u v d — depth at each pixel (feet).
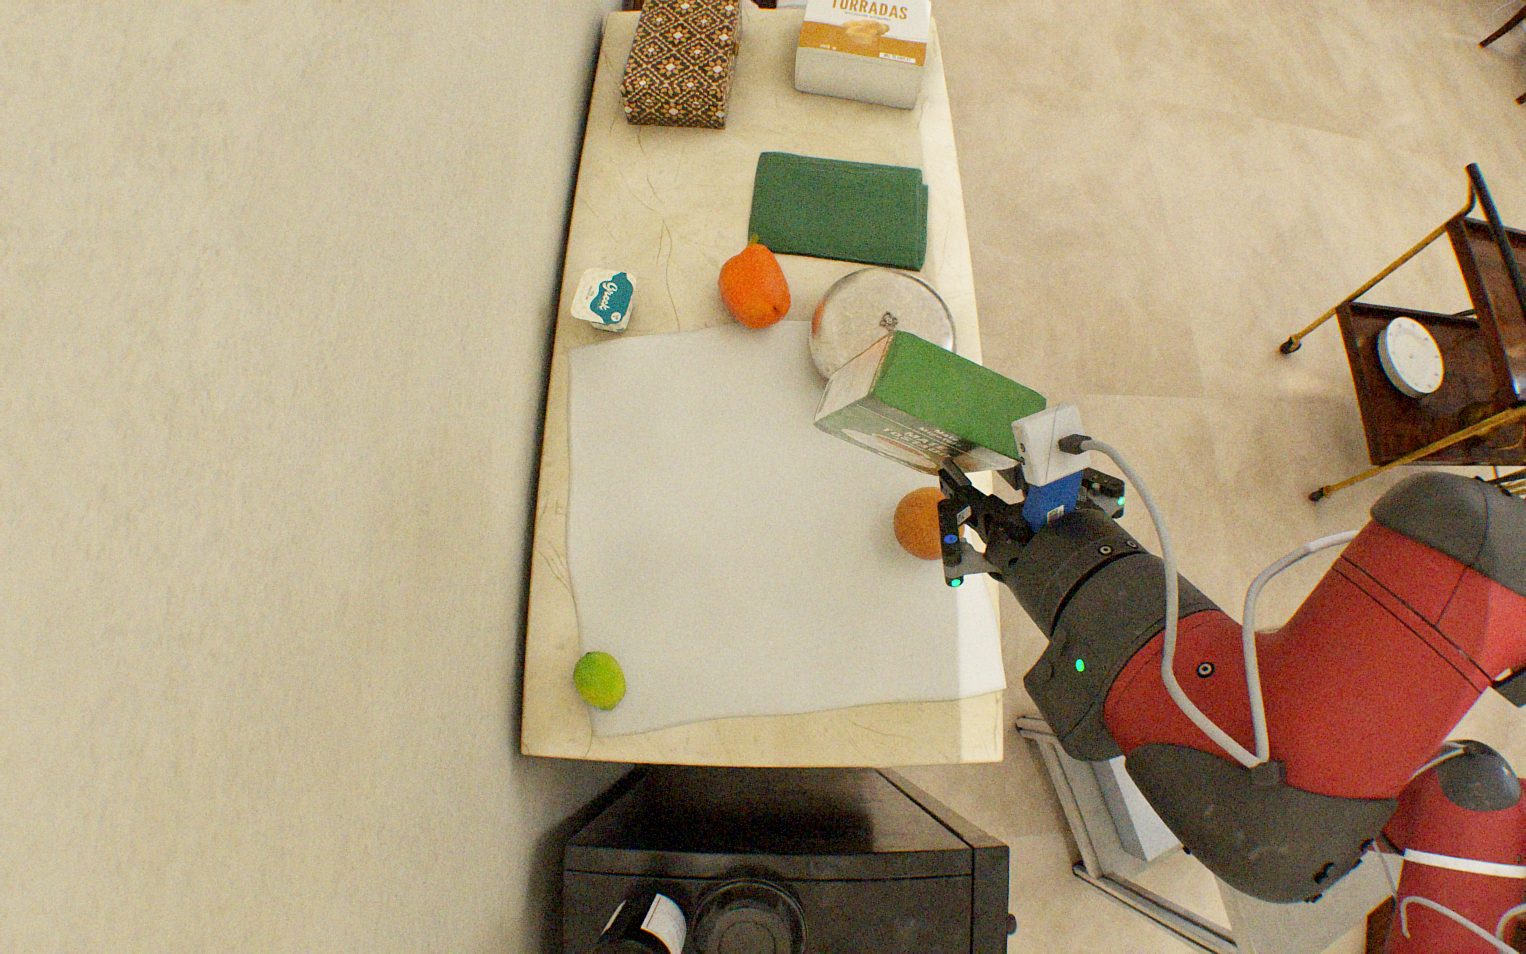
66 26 0.588
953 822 2.814
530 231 2.494
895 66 2.811
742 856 2.353
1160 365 5.883
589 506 2.520
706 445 2.585
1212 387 5.824
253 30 0.942
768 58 3.132
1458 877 1.563
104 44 0.654
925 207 2.861
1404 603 0.722
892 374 1.454
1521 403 3.281
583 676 2.203
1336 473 5.584
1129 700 1.004
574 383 2.655
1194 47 7.092
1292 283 6.156
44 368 0.636
